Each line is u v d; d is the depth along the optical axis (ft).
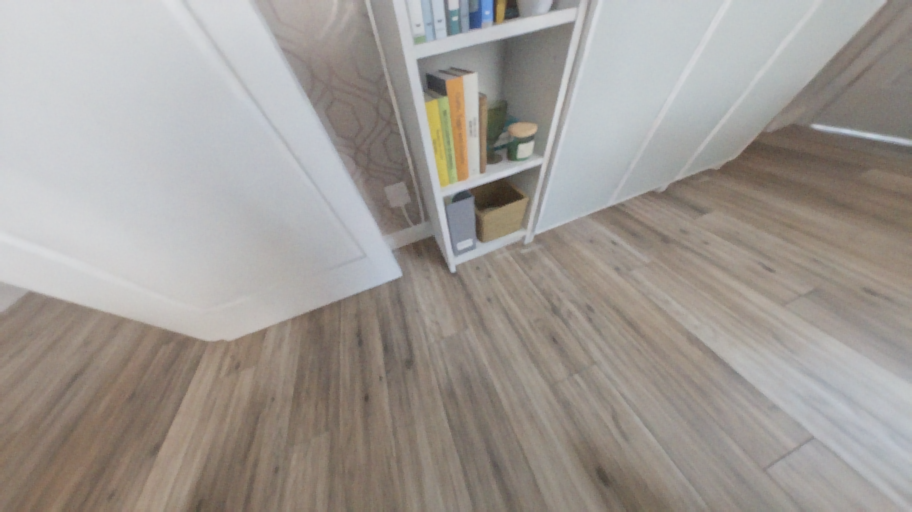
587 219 3.279
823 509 1.321
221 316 2.405
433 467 1.703
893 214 2.576
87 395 2.561
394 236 3.292
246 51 1.155
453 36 1.236
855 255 2.320
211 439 2.062
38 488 2.005
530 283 2.683
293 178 1.674
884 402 1.578
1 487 2.055
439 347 2.323
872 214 2.617
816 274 2.249
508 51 2.058
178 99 1.192
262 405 2.198
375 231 2.316
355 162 2.376
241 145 1.425
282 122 1.413
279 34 1.568
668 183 3.352
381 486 1.675
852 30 2.268
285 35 1.581
